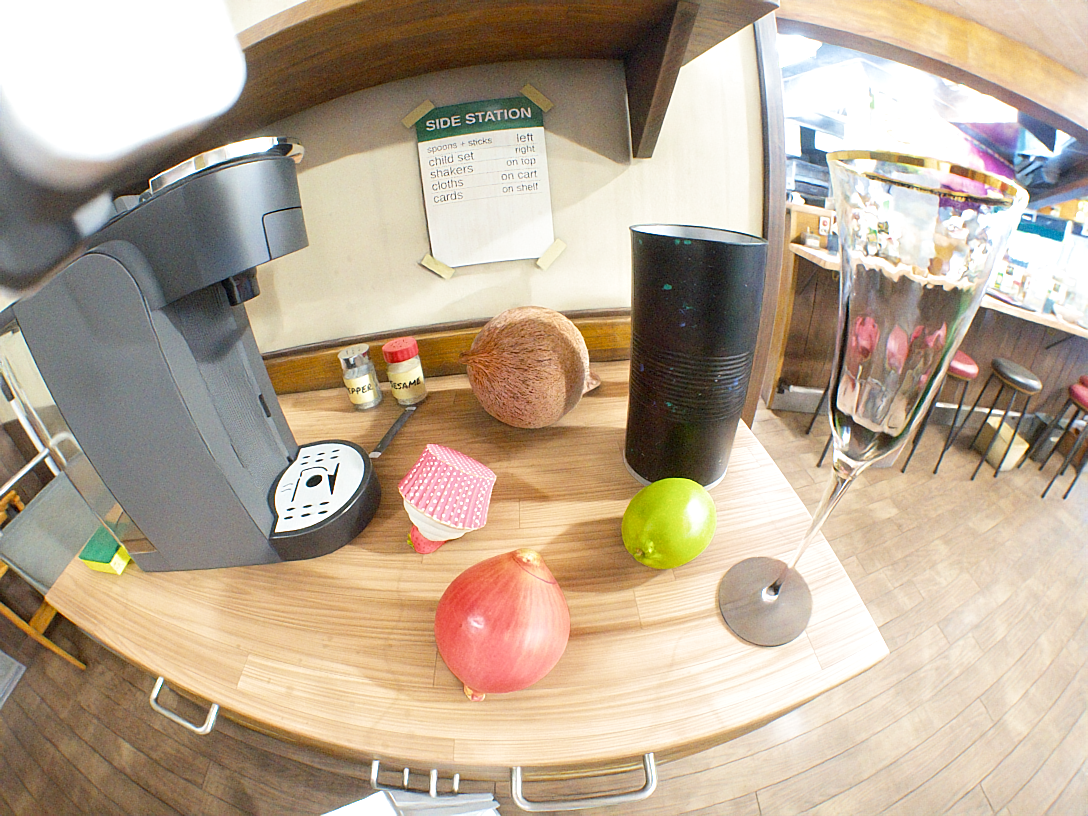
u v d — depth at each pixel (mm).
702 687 153
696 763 548
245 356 261
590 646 190
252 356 273
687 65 304
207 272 151
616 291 474
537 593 159
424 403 454
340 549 266
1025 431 1034
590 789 543
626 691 161
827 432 1527
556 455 350
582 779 569
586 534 267
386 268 451
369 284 461
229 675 158
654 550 204
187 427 177
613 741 136
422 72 306
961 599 585
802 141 3726
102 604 174
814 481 1278
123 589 195
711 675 158
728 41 275
